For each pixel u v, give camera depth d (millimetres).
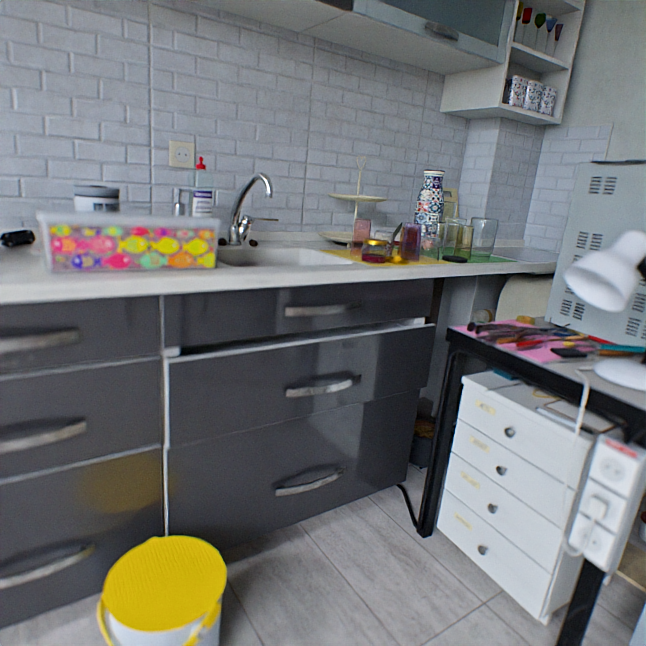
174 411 1105
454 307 2245
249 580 1347
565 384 1074
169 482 1178
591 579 1060
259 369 1206
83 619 1184
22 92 1267
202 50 1490
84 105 1356
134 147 1462
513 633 1248
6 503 985
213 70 1526
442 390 1422
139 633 920
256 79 1612
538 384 1135
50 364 956
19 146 1298
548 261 1897
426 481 1514
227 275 1110
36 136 1314
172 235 1071
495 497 1342
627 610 1346
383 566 1439
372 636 1208
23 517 1013
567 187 2221
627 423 969
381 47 1741
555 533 1181
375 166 1999
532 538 1242
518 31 2001
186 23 1442
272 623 1221
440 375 2360
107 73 1365
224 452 1246
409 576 1409
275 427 1318
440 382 2364
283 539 1514
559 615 1314
